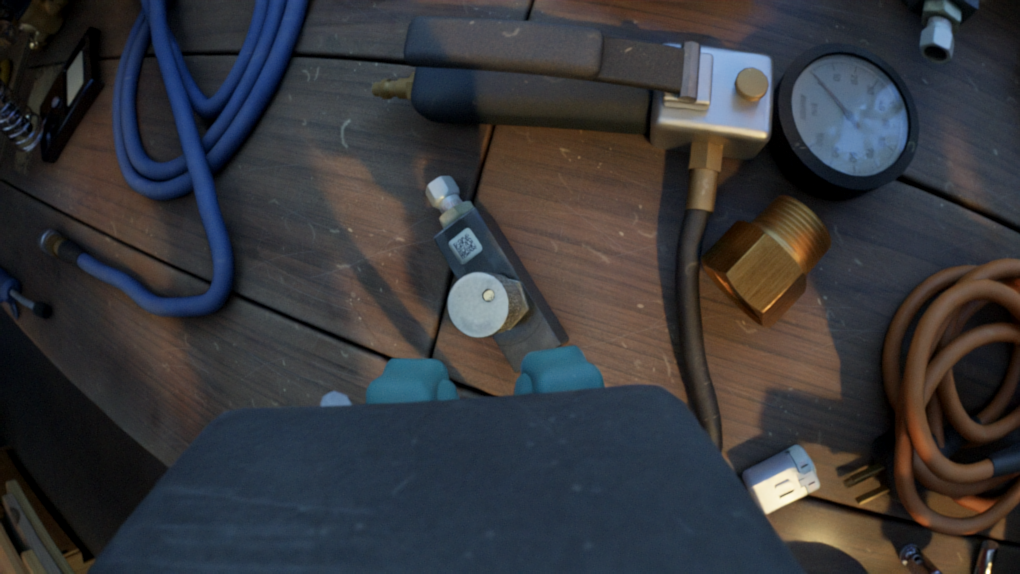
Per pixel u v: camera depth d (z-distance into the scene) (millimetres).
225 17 291
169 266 309
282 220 275
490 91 207
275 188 277
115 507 1664
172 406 310
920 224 188
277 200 276
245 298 292
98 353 339
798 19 199
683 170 217
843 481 196
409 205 253
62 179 360
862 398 198
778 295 173
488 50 169
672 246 220
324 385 270
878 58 162
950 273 177
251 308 284
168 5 306
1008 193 172
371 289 260
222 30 292
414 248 253
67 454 1784
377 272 259
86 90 325
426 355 253
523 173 237
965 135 178
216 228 265
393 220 255
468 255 218
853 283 198
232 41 289
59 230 360
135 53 307
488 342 243
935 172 184
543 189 234
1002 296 141
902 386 169
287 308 276
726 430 215
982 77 172
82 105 336
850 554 198
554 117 207
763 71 173
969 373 182
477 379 245
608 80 172
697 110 181
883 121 168
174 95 268
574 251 231
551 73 172
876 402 196
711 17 210
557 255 234
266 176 279
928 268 188
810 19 197
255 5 266
